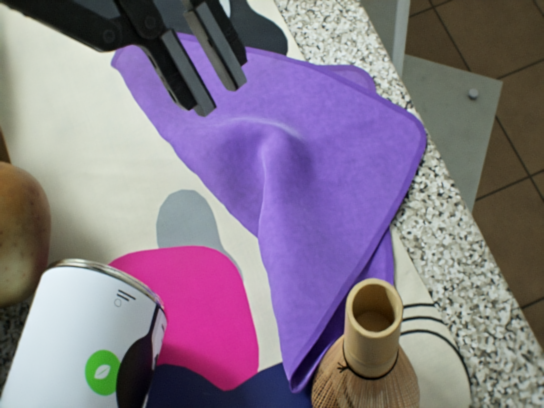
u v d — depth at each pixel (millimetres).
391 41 1329
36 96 611
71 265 461
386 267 531
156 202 565
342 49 614
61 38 633
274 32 623
